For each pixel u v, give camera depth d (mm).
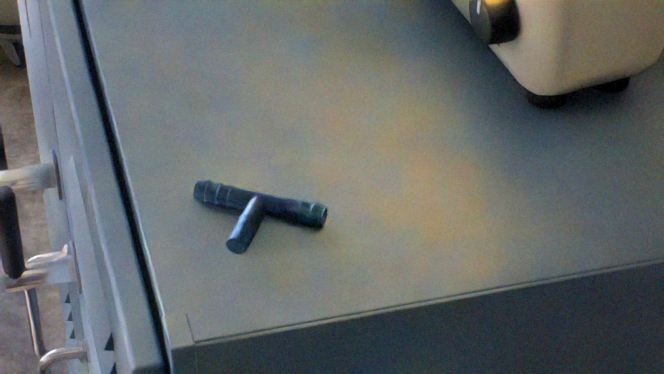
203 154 874
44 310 2709
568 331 829
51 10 993
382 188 854
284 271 808
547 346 833
